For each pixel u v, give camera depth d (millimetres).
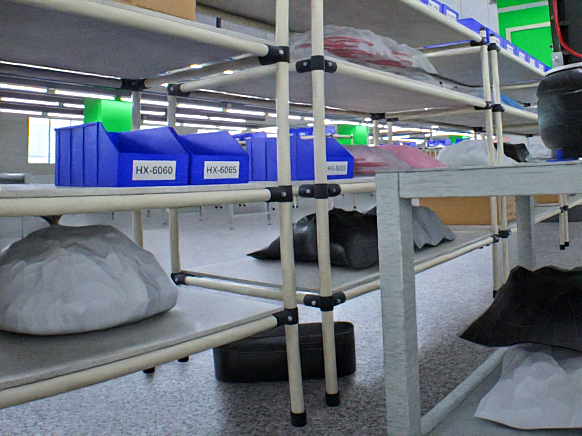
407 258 765
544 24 5005
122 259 900
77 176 876
